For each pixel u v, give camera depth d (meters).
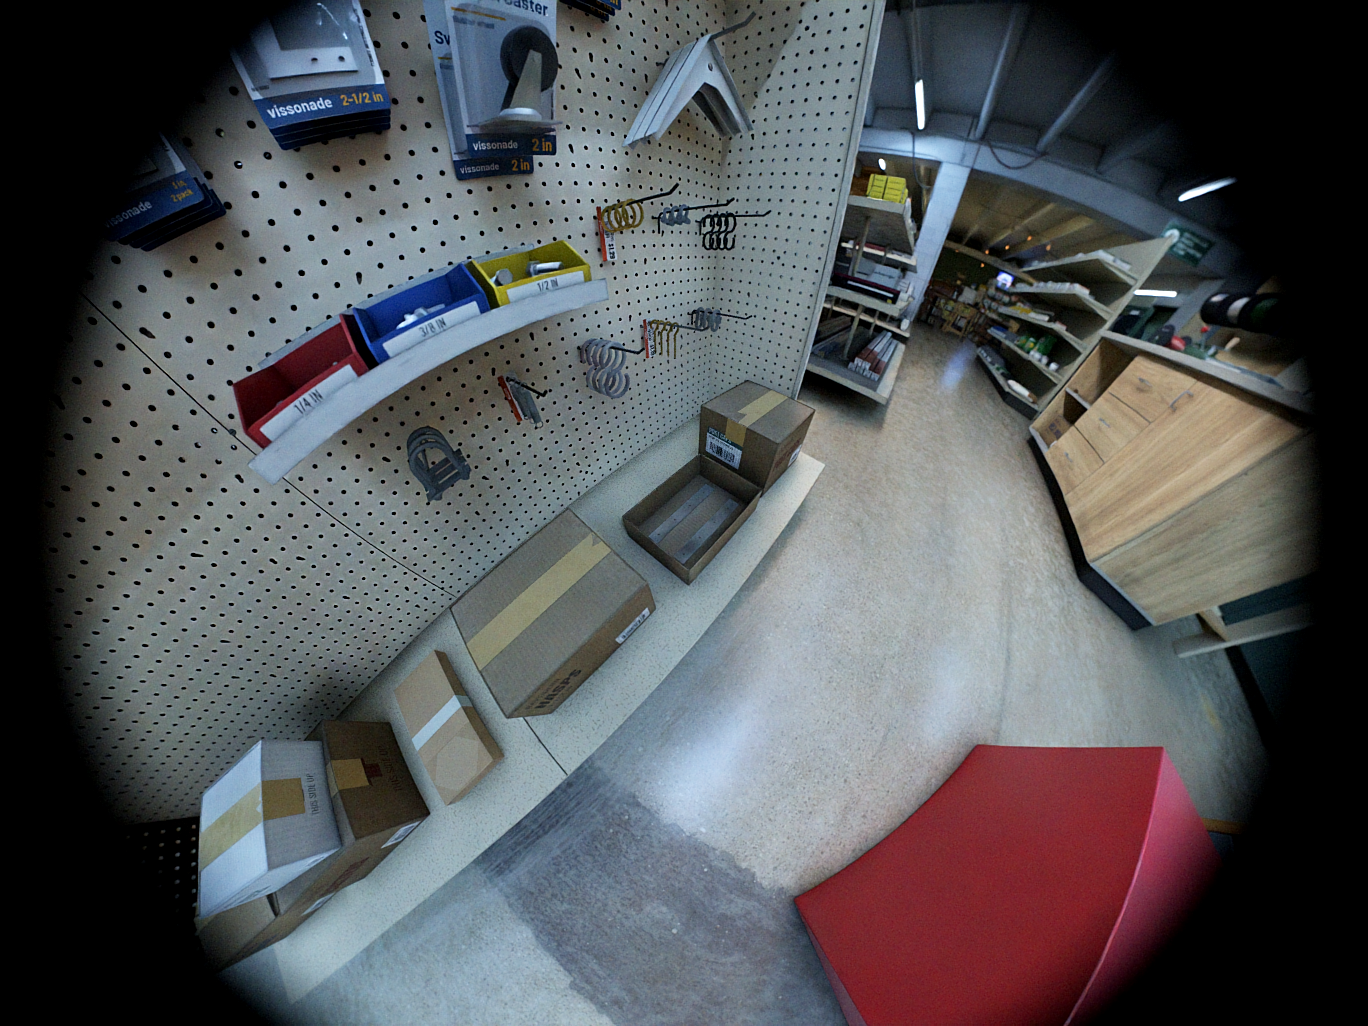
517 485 0.455
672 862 0.276
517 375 0.342
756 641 0.524
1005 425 1.211
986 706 0.361
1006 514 0.709
